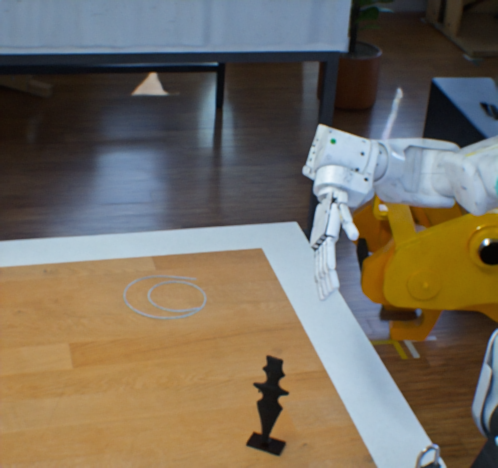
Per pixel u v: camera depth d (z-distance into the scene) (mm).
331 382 1815
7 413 1686
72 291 2021
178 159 4420
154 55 3032
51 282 2044
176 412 1715
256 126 4792
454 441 2897
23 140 4490
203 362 1843
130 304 1993
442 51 5934
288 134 4733
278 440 1659
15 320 1921
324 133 1804
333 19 3066
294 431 1692
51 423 1671
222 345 1893
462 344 3324
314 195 3380
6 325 1905
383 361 3213
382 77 5485
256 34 3042
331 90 3209
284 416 1724
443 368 3201
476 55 5859
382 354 3246
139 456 1615
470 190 1770
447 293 3114
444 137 4151
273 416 1615
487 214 2986
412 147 2012
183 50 3033
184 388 1773
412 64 5701
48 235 3773
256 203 4104
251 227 2301
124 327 1923
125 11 2920
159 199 4081
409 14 6544
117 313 1963
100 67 4731
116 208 3991
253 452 1640
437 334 3365
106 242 2201
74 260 2128
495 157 1725
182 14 2972
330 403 1763
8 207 3942
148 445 1639
